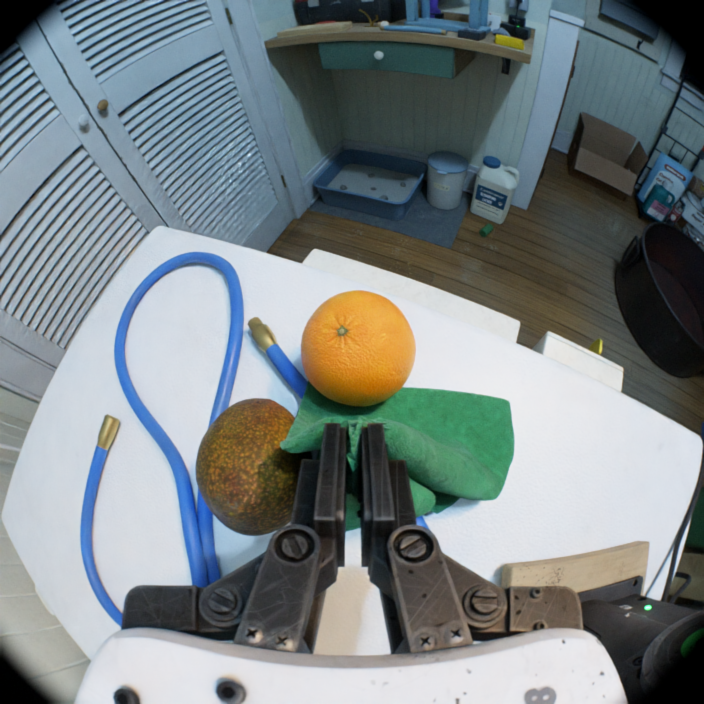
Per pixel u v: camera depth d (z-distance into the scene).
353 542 0.190
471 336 0.239
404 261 1.321
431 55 0.624
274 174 1.227
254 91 0.875
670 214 1.121
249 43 0.702
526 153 1.103
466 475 0.151
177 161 0.797
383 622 0.162
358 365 0.169
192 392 0.251
